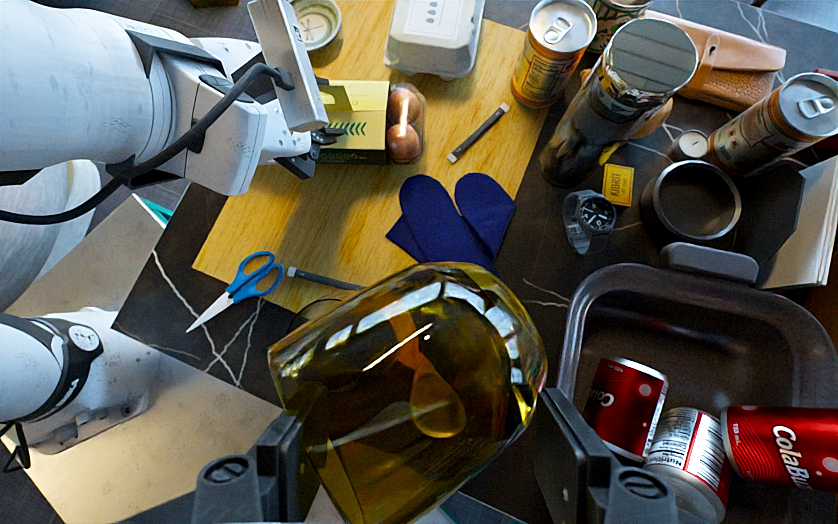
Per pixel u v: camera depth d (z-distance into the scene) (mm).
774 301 388
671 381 451
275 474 94
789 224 408
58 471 556
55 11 200
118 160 241
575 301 393
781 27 541
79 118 199
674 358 455
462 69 500
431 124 529
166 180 268
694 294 403
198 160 252
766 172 469
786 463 330
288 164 374
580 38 429
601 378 414
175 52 227
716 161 497
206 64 253
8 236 964
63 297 606
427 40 478
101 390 499
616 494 81
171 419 565
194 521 73
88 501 547
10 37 170
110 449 560
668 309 443
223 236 507
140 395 560
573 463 95
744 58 500
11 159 188
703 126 516
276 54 275
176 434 561
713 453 363
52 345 441
